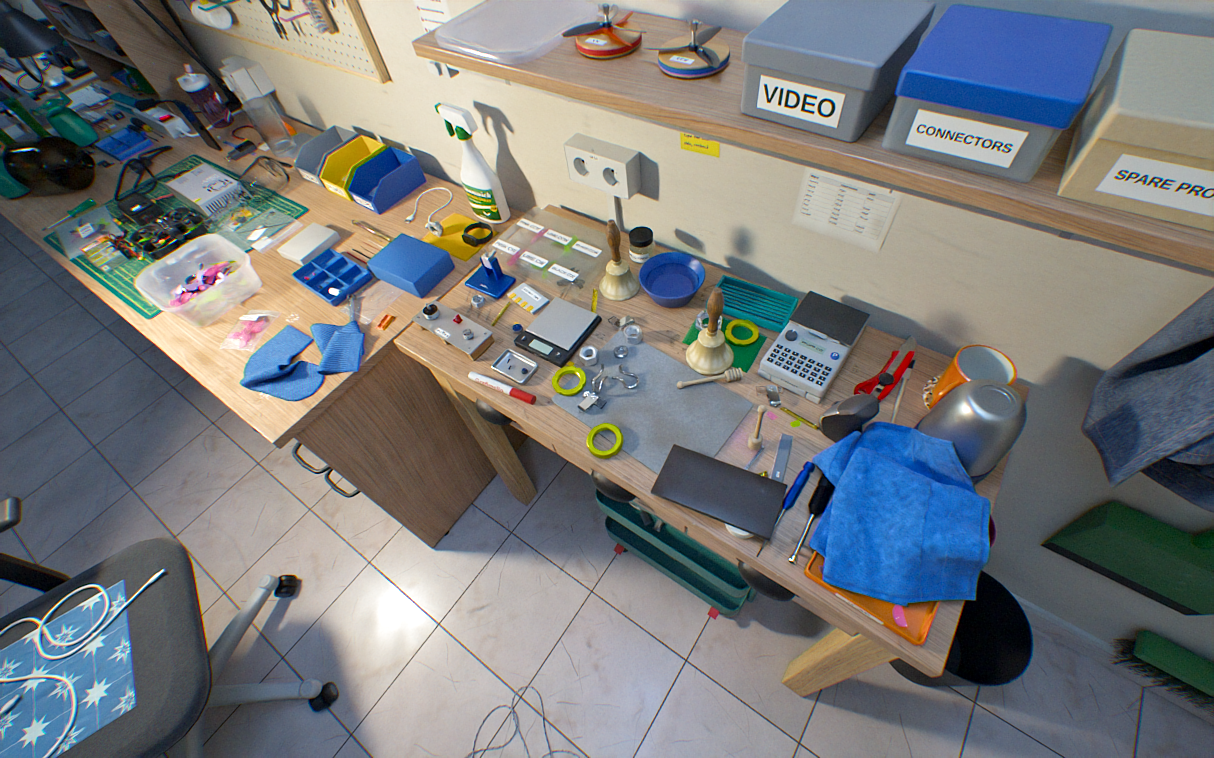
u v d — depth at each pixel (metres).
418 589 1.509
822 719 1.247
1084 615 1.185
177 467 1.827
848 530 0.689
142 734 0.949
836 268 0.901
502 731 1.289
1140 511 0.895
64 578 1.179
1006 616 1.144
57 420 2.000
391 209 1.356
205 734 1.341
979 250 0.738
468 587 1.500
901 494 0.671
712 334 0.853
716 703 1.285
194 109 1.802
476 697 1.337
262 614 1.506
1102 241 0.451
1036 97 0.421
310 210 1.386
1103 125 0.409
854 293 0.917
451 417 1.371
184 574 1.140
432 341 0.992
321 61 1.336
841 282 0.916
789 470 0.777
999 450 0.643
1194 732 1.174
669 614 1.412
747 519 0.708
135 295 1.238
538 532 1.577
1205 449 0.558
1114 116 0.401
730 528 0.717
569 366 0.912
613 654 1.367
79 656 1.037
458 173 1.385
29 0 2.491
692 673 1.326
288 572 1.572
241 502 1.725
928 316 0.863
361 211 1.363
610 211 1.120
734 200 0.924
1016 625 1.116
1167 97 0.401
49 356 2.211
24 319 2.367
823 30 0.517
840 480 0.711
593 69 0.681
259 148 1.600
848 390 0.849
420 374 1.209
